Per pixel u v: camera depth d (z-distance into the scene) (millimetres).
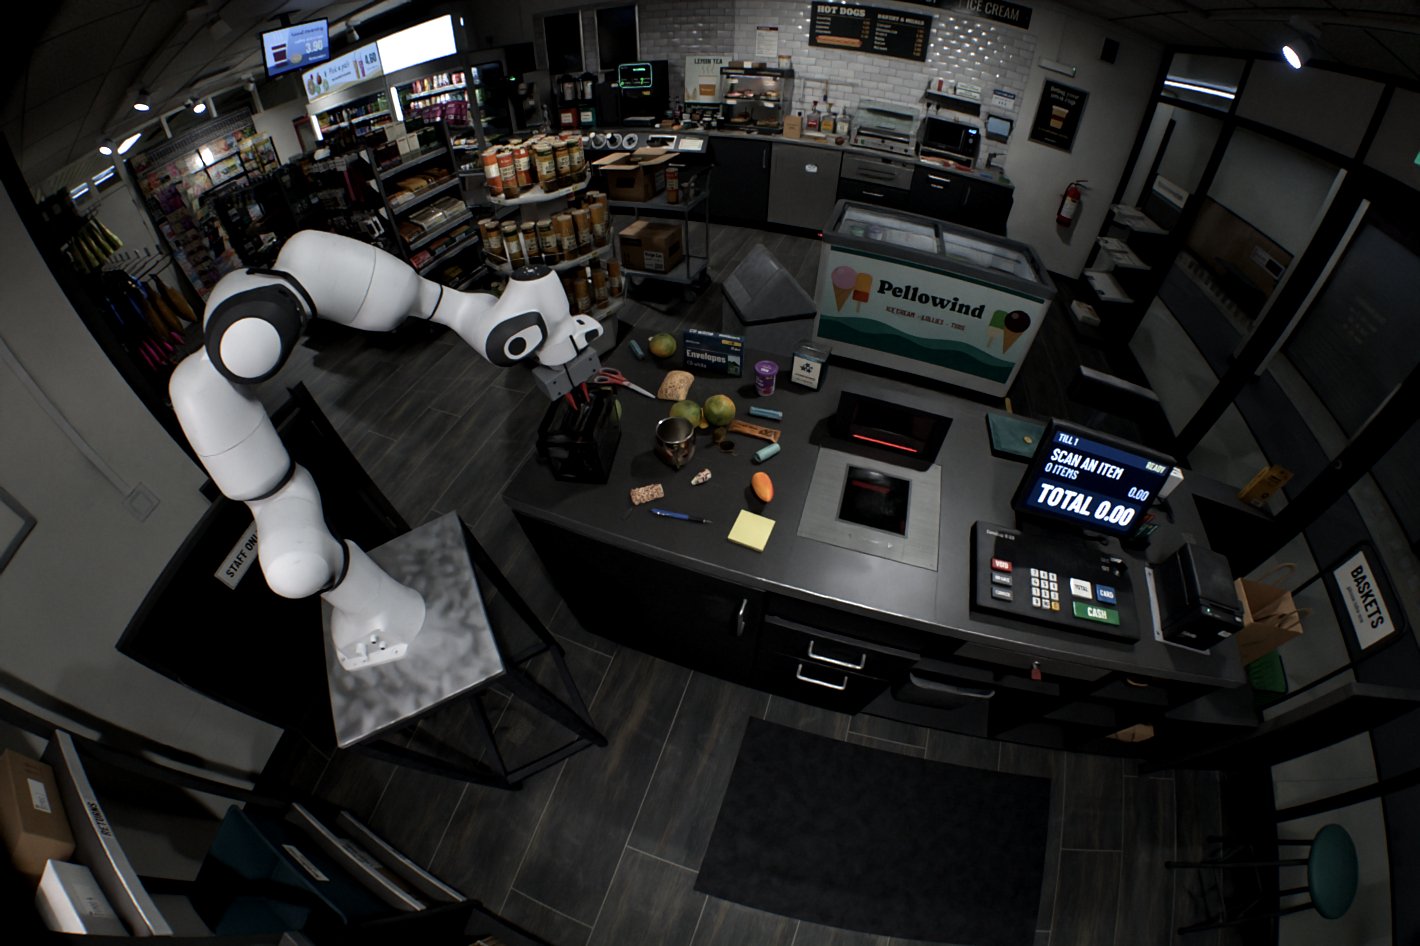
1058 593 836
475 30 3721
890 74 3372
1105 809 1222
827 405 1233
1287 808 867
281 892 676
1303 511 1266
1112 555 896
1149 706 979
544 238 2104
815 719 1530
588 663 1631
